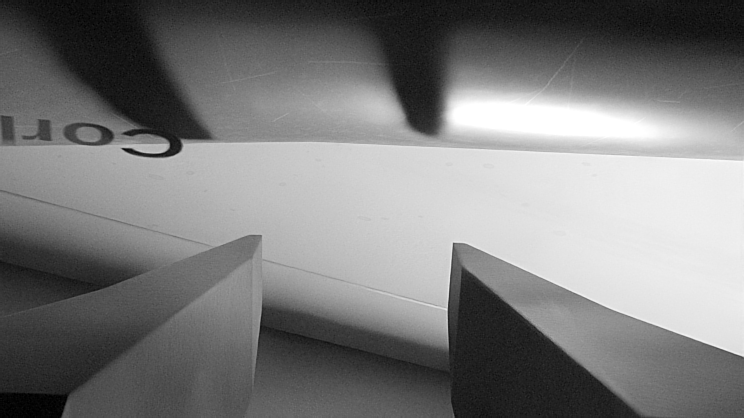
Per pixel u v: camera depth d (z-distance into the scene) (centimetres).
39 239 39.8
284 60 14.5
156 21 13.9
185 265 15.0
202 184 34.9
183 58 14.3
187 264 15.1
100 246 39.8
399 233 36.4
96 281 42.6
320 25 14.2
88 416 10.4
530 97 15.4
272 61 14.5
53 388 10.1
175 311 12.8
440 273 38.7
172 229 37.9
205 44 14.2
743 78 15.4
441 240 36.5
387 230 36.3
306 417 45.0
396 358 46.4
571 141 16.5
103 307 12.8
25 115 14.8
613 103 15.6
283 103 15.1
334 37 14.4
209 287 13.9
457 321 16.1
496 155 31.5
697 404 10.3
